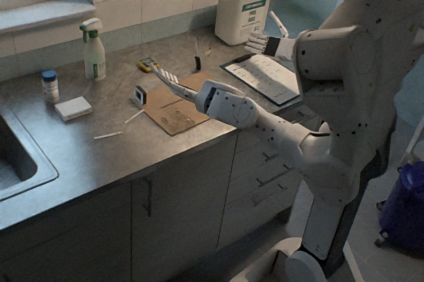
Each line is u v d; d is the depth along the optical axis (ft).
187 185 5.694
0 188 5.093
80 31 5.827
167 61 6.269
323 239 4.880
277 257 6.482
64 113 5.141
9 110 5.168
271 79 6.201
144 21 6.348
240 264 7.643
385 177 9.566
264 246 7.961
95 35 5.441
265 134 4.002
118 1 5.919
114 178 4.618
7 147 5.297
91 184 4.528
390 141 4.352
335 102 3.186
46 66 5.811
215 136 5.252
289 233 8.226
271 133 3.970
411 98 10.759
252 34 6.172
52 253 4.853
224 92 4.207
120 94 5.624
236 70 6.267
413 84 10.599
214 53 6.552
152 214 5.582
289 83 6.179
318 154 3.756
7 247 4.400
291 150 3.865
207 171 5.793
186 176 5.571
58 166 4.653
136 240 5.687
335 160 3.505
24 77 5.660
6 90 5.440
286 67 6.466
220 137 5.307
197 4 6.761
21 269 4.697
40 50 5.636
